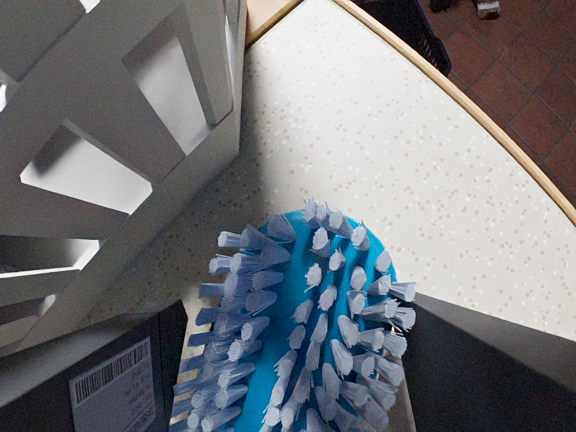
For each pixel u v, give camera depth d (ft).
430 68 0.472
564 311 0.415
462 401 0.201
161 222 0.451
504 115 3.313
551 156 3.213
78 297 0.403
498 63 3.368
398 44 0.481
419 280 0.444
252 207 0.479
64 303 0.375
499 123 3.308
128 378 0.222
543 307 0.420
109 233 0.337
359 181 0.466
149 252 0.490
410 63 0.482
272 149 0.484
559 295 0.418
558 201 0.435
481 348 0.183
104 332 0.226
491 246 0.437
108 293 0.491
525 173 0.445
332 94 0.482
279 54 0.497
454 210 0.448
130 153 0.249
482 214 0.443
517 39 3.363
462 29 3.453
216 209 0.484
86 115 0.175
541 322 0.418
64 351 0.181
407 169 0.460
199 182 0.447
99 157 0.500
